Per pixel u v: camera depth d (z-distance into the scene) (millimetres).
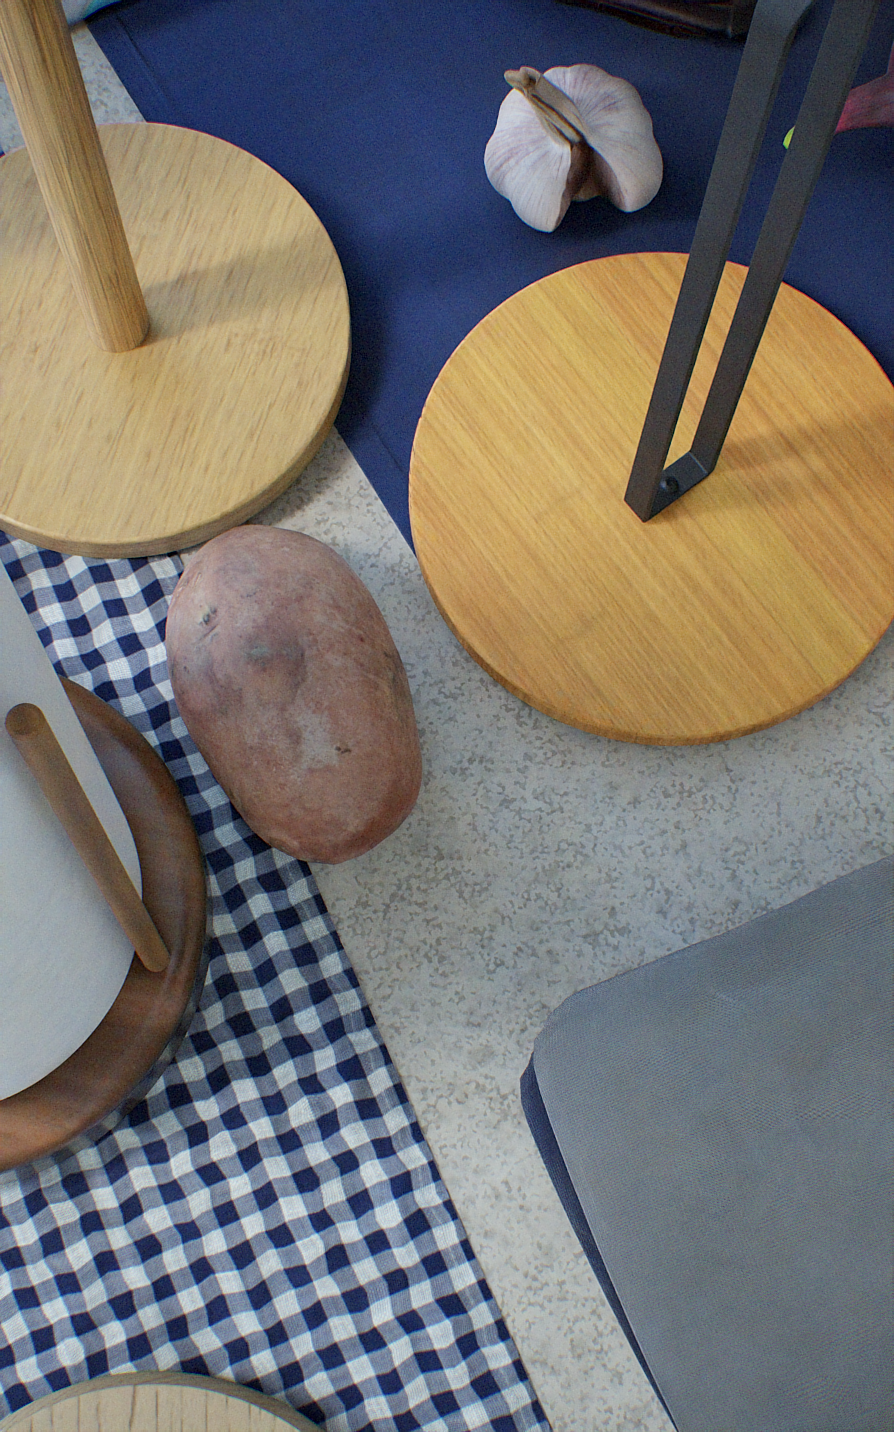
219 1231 709
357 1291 704
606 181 789
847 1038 694
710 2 806
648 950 736
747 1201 681
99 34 829
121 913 627
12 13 589
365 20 831
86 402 770
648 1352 671
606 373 777
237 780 713
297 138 817
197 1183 714
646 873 744
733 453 771
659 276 787
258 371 773
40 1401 677
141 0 833
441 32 830
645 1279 675
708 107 821
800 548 763
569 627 754
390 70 825
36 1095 689
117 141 797
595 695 748
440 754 755
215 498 760
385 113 820
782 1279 677
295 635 705
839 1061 693
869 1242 681
